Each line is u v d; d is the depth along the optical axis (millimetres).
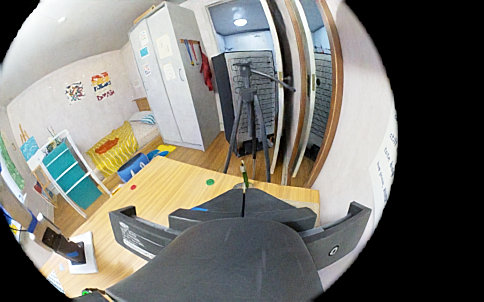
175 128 1838
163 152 1820
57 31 419
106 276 113
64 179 922
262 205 67
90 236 213
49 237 77
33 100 905
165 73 1414
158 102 1732
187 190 356
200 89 1506
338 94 140
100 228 255
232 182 342
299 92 609
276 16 693
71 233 726
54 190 1363
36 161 906
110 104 2506
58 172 860
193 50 1298
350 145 111
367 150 52
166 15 926
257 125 1232
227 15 1781
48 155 750
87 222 269
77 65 1606
